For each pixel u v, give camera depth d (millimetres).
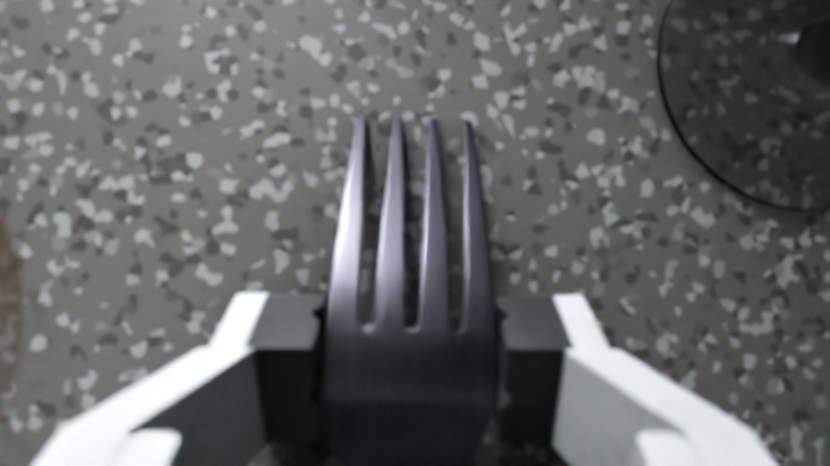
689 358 114
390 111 115
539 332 86
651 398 72
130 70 112
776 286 117
